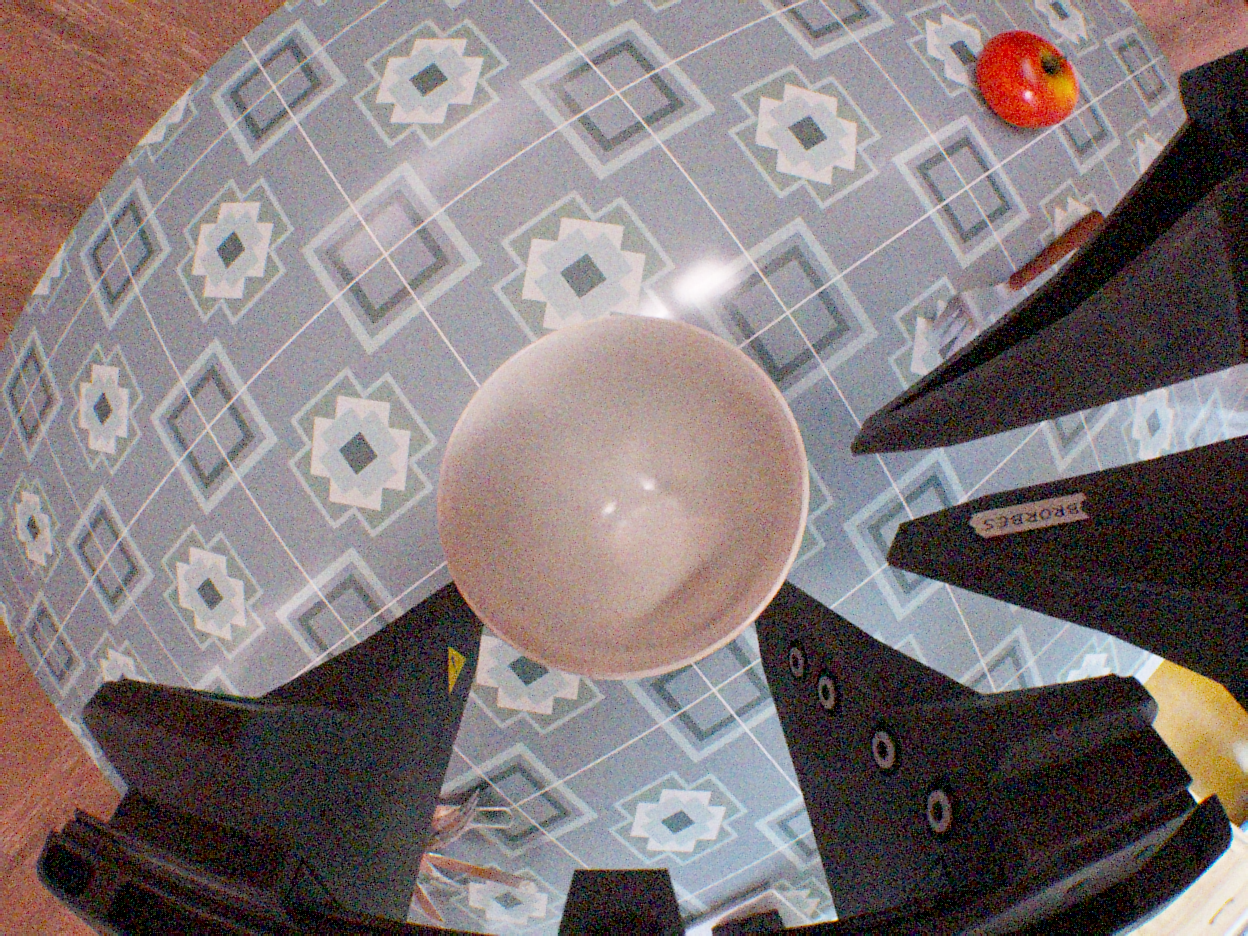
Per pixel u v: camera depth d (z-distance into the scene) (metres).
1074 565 0.062
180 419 0.286
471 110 0.270
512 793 0.329
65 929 0.177
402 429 0.294
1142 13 0.253
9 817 0.198
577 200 0.281
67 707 0.312
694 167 0.280
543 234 0.283
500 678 0.316
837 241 0.288
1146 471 0.069
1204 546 0.050
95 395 0.280
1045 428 0.309
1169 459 0.069
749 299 0.291
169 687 0.051
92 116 0.200
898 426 0.072
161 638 0.306
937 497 0.311
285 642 0.309
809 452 0.304
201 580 0.301
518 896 0.344
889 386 0.301
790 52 0.270
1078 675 0.340
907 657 0.081
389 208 0.276
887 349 0.298
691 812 0.336
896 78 0.274
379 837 0.070
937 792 0.054
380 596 0.306
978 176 0.284
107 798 0.310
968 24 0.267
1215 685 1.357
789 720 0.100
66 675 0.308
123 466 0.288
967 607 0.323
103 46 0.165
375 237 0.278
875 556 0.315
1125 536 0.061
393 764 0.077
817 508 0.309
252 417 0.289
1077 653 0.336
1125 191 0.287
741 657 0.320
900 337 0.297
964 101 0.276
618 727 0.323
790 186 0.283
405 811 0.079
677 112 0.275
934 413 0.067
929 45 0.270
